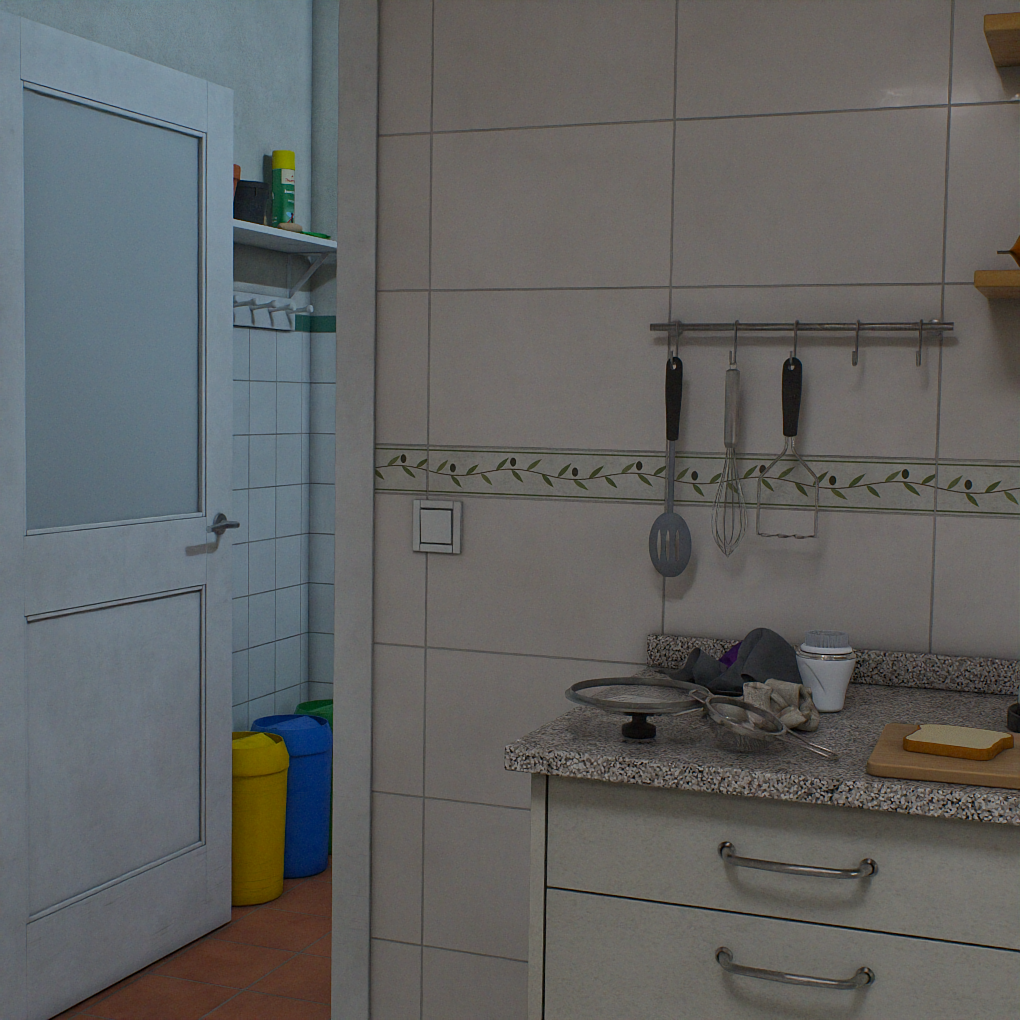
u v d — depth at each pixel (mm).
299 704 4500
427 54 2455
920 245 2198
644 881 1797
